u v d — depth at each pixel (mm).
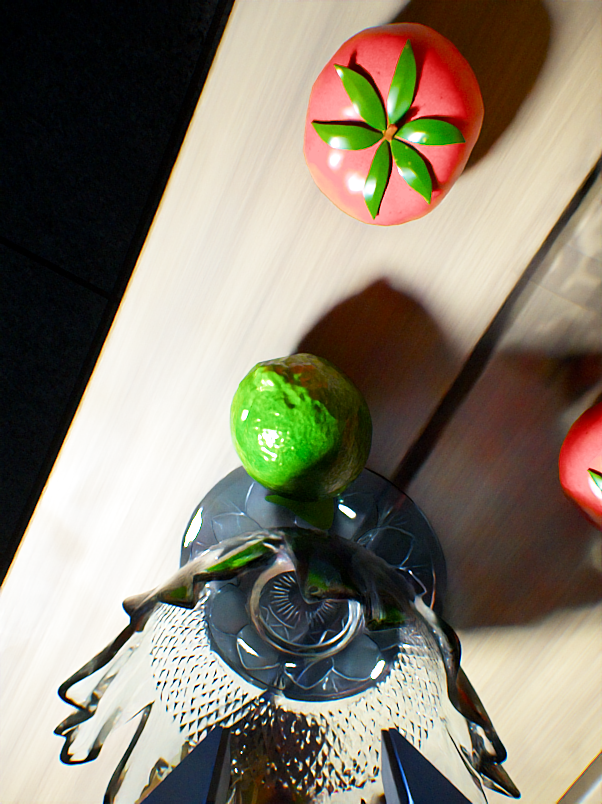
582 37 239
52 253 1181
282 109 257
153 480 315
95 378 302
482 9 240
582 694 321
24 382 1267
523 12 239
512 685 325
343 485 256
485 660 322
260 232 272
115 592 338
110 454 313
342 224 267
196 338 290
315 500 261
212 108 260
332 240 269
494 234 261
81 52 1073
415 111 213
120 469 315
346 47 218
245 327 286
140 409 304
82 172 1130
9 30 1078
